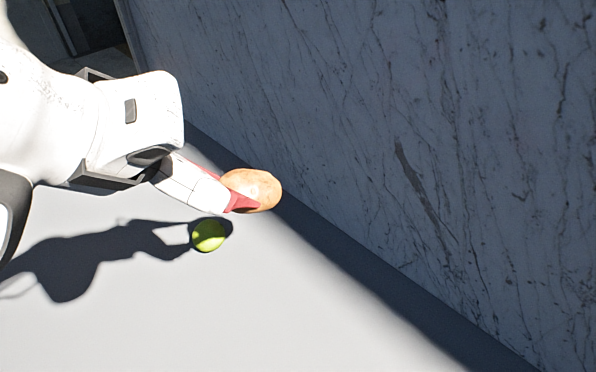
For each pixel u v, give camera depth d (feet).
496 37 1.082
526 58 1.052
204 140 3.155
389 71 1.450
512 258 1.510
